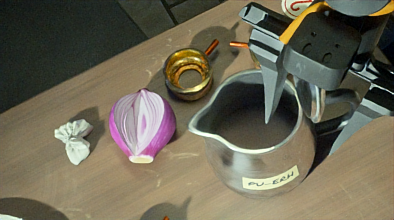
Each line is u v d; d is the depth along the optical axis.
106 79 1.111
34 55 1.460
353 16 0.763
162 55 1.114
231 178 0.991
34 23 1.483
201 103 1.083
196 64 1.094
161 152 1.065
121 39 1.452
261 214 1.022
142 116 1.038
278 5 1.122
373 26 0.771
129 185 1.054
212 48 1.085
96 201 1.052
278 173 0.969
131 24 1.461
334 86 0.722
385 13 0.733
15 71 1.453
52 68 1.447
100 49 1.450
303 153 0.974
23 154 1.085
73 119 1.095
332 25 0.731
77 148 1.062
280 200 1.026
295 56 0.715
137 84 1.103
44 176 1.071
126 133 1.024
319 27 0.728
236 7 1.128
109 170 1.064
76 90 1.110
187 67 1.098
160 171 1.056
